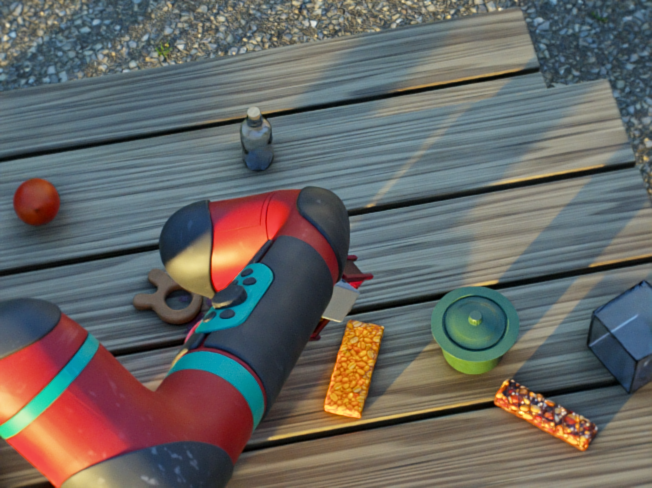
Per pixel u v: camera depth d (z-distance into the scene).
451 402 2.057
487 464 2.014
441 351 2.093
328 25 3.328
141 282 2.158
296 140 2.264
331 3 3.356
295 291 1.599
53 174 2.248
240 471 2.019
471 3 3.345
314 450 2.030
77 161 2.625
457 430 2.038
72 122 2.664
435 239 2.177
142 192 2.229
